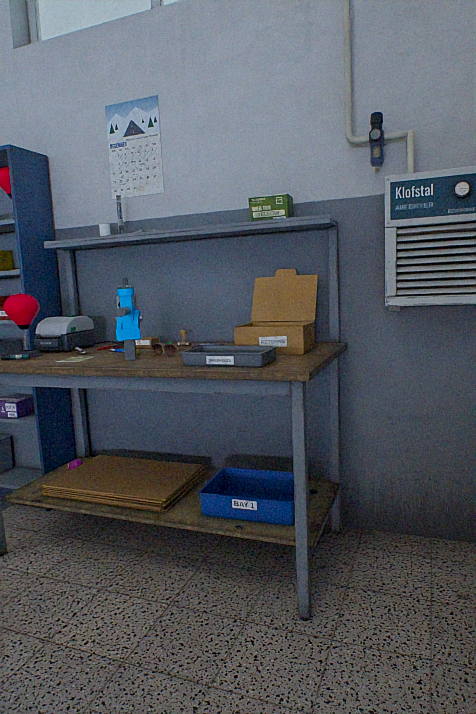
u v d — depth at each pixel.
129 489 2.131
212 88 2.251
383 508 2.262
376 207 2.076
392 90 1.985
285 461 2.403
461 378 2.057
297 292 2.103
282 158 2.186
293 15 2.077
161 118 2.364
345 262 2.156
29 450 2.976
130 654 1.582
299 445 1.607
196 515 1.989
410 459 2.184
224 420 2.489
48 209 2.632
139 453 2.709
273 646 1.588
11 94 2.656
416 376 2.122
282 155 2.184
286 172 2.189
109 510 2.070
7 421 2.666
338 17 2.015
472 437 2.077
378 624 1.665
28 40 2.704
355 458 2.274
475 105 1.889
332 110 2.079
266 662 1.522
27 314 2.167
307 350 1.928
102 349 2.359
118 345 2.392
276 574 1.984
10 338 2.894
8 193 2.536
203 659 1.547
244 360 1.655
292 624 1.687
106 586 1.956
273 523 1.883
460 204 1.668
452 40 1.882
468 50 1.869
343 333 2.207
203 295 2.426
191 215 2.384
